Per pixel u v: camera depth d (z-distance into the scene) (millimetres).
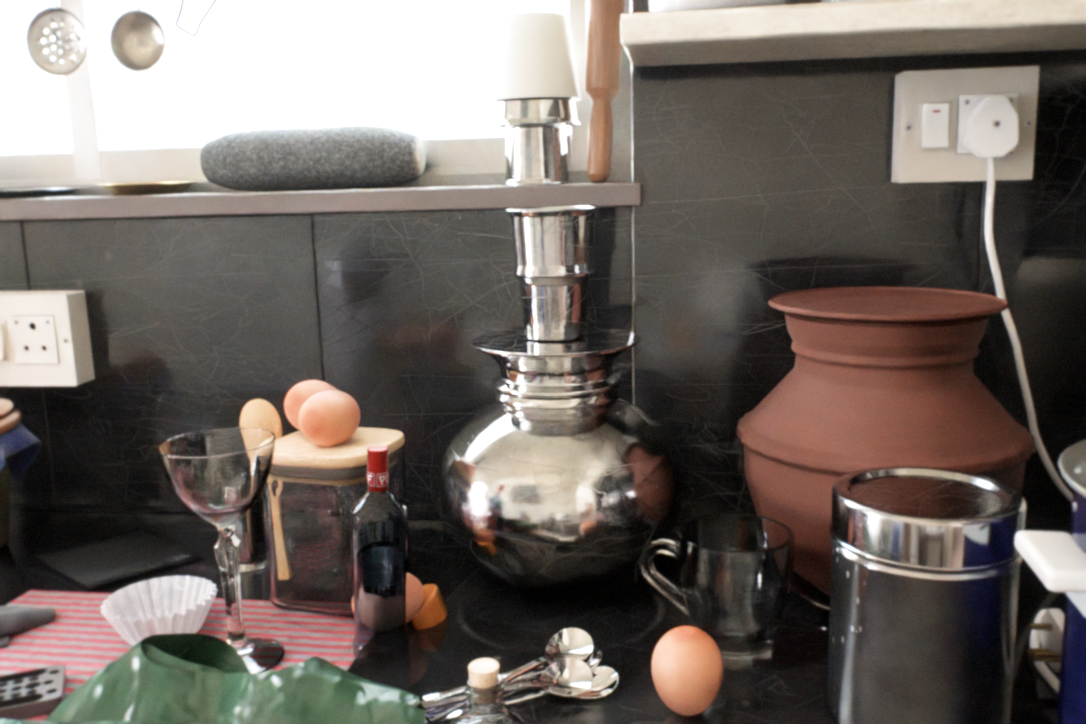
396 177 986
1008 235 882
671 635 623
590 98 940
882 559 566
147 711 595
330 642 743
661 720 627
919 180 854
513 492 747
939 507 579
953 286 896
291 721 585
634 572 860
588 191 916
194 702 600
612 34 923
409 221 954
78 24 995
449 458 806
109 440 1043
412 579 754
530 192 924
